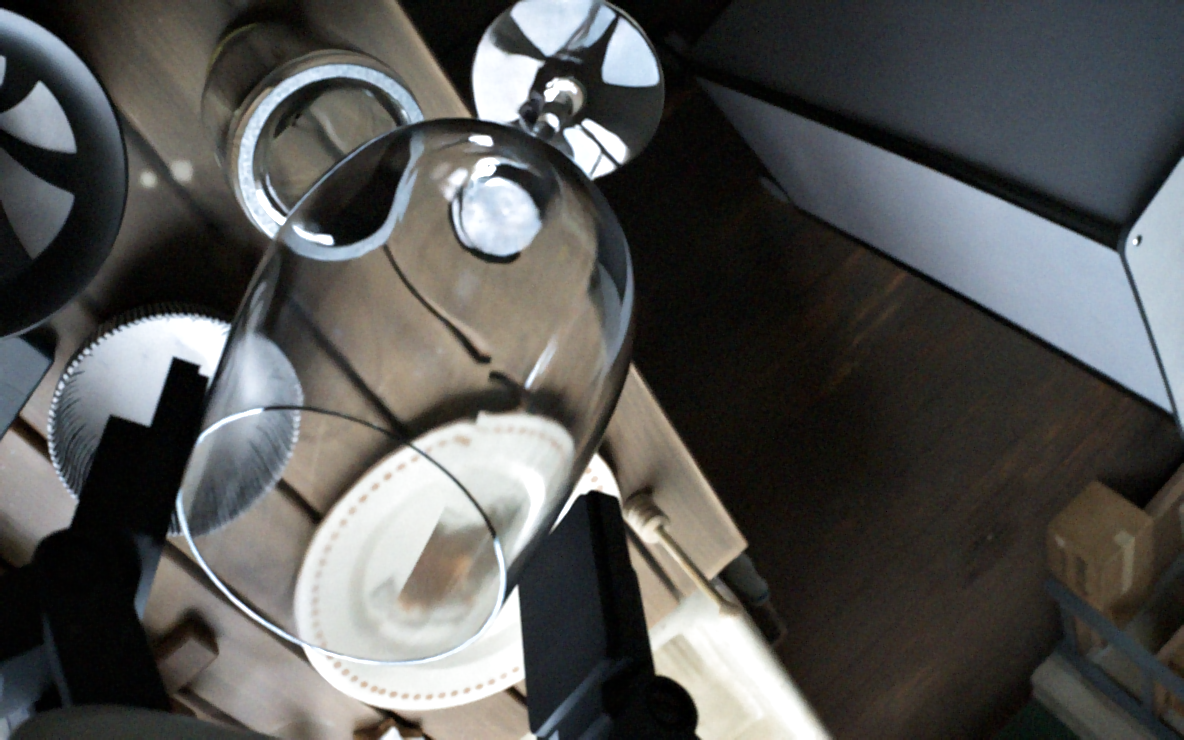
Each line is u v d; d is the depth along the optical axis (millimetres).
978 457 2449
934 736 3122
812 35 1253
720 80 1343
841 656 2562
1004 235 1045
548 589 184
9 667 112
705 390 1871
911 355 2126
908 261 1426
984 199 1005
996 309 1288
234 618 497
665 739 149
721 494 2027
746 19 1367
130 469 143
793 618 2364
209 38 369
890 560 2460
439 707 574
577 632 168
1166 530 3042
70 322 392
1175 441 3063
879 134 1081
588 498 183
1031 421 2505
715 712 1255
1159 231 823
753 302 1829
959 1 1106
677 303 1743
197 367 155
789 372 1960
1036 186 911
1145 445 2946
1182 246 857
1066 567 2838
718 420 1924
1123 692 3054
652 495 602
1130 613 3087
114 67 356
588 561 173
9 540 418
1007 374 2348
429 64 418
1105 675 3127
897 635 2661
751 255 1775
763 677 759
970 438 2391
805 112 1194
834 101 1162
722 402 1907
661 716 153
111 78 358
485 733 630
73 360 358
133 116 369
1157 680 2622
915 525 2443
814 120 1191
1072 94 933
